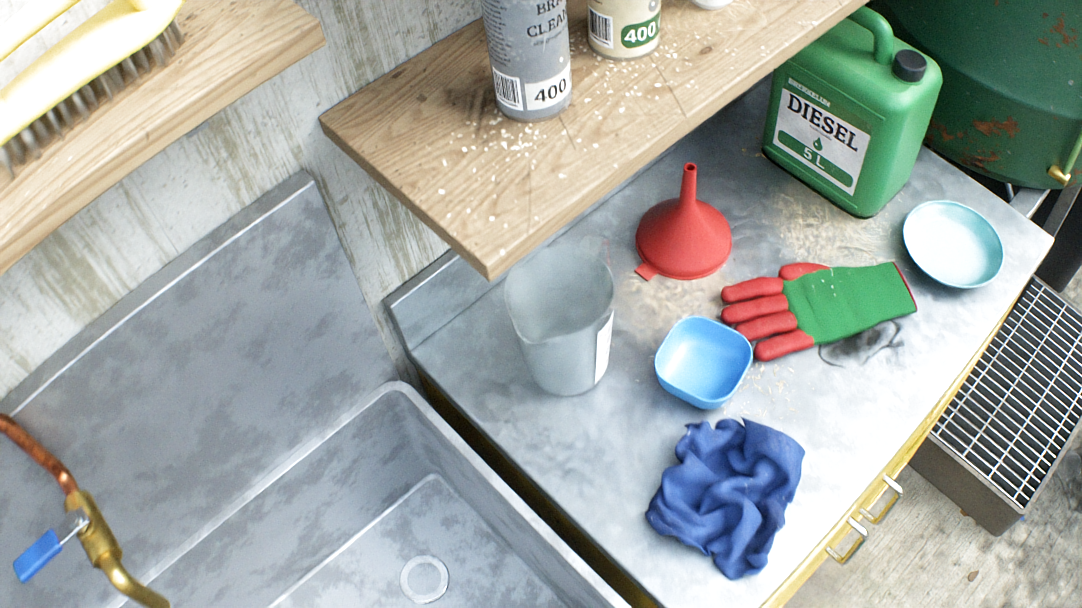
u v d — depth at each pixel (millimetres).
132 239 644
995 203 1103
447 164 667
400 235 902
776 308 1000
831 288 1006
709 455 914
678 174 1156
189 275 677
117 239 631
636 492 902
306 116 707
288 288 780
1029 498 1582
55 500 695
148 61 461
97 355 647
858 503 1075
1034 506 1701
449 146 678
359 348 920
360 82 728
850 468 900
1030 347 1771
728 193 1132
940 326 995
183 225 677
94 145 422
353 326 889
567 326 1022
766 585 834
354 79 720
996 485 1587
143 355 688
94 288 640
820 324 982
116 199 608
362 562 1132
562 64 653
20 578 573
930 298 1019
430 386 1068
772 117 1097
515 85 656
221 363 771
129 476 760
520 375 992
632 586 908
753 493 874
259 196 723
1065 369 1743
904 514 1726
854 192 1060
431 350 1018
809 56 977
